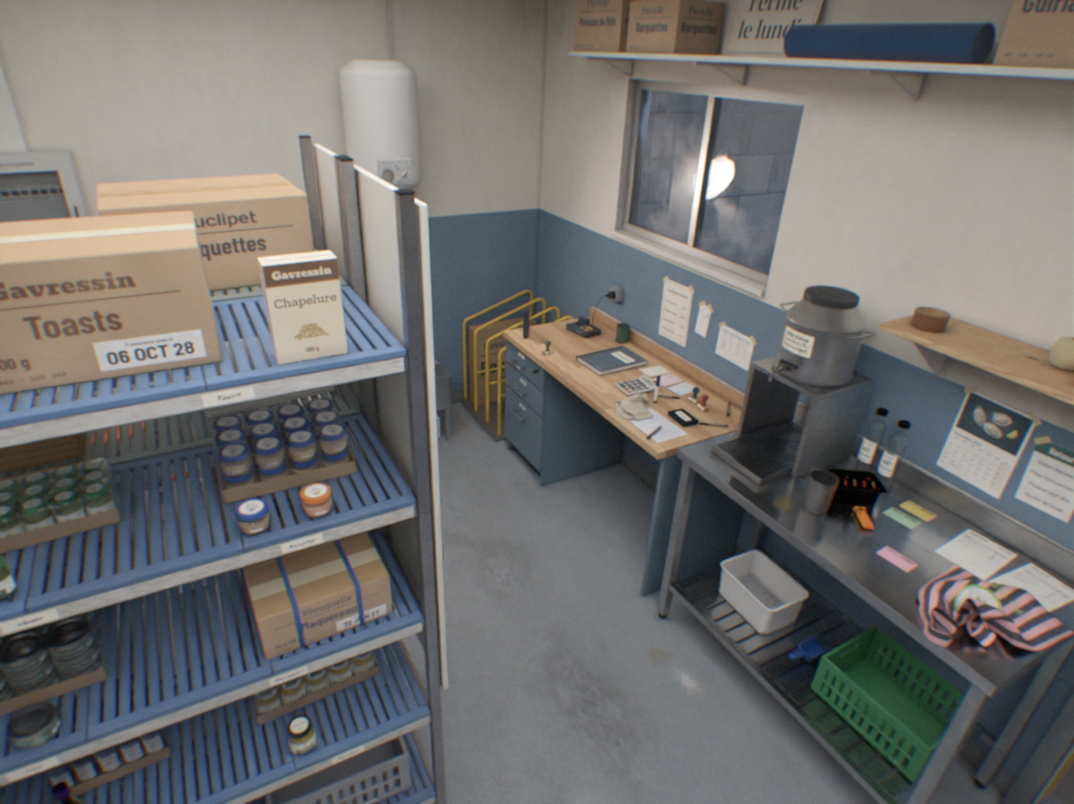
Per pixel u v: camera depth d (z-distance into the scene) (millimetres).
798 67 2357
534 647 2705
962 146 1928
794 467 2303
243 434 1478
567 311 4165
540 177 4123
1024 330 1882
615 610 2902
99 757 1570
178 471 1528
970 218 1949
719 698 2517
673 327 3273
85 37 2785
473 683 2540
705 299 3031
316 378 1225
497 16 3576
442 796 2022
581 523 3434
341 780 1853
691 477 2504
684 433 2725
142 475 1509
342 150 3490
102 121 2939
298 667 1512
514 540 3296
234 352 1252
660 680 2582
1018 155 1805
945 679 2159
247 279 1582
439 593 1626
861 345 2362
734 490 2241
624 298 3593
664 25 2534
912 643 2421
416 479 1441
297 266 1148
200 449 1613
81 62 2815
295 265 1146
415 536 1715
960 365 2064
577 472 3810
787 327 2241
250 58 3110
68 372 1101
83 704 1387
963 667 1621
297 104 3292
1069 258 1749
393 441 1717
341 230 1595
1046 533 1937
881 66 1796
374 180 1391
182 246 1101
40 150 2876
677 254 3148
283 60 3179
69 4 2714
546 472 3686
